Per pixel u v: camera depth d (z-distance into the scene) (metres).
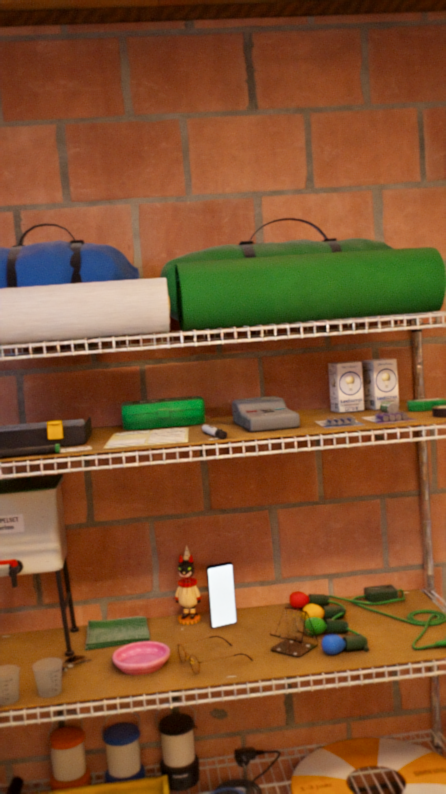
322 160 1.986
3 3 1.826
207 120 1.950
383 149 2.001
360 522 2.074
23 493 1.760
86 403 1.976
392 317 1.581
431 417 1.684
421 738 2.144
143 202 1.951
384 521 2.084
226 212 1.973
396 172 2.009
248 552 2.051
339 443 2.052
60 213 1.930
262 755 2.100
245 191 1.974
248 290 1.572
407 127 2.003
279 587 2.067
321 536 2.067
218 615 1.912
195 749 2.080
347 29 1.966
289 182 1.982
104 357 1.970
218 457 1.567
